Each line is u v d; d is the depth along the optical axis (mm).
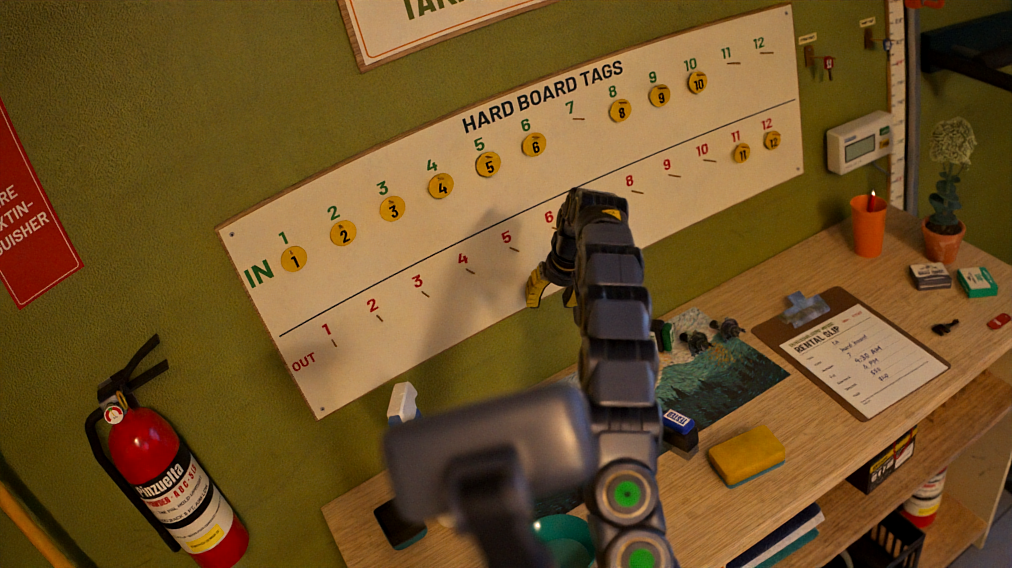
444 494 347
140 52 735
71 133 733
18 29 612
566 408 347
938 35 1450
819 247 1580
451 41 972
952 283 1424
